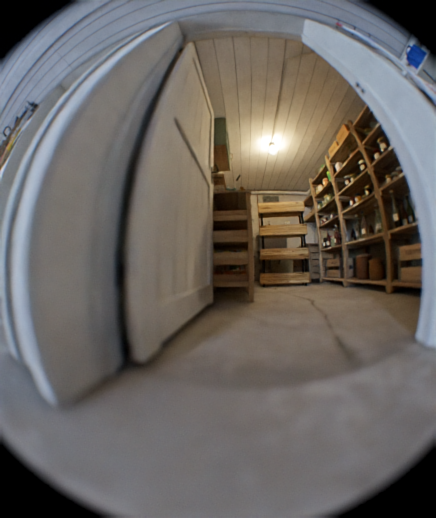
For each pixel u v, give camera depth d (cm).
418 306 40.8
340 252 215.5
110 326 30.1
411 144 19.5
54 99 49.3
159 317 43.1
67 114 15.8
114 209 33.7
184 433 14.2
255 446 11.5
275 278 208.5
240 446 11.8
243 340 52.3
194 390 25.8
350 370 24.1
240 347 46.9
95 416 12.4
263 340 51.1
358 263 135.7
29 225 13.4
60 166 17.1
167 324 47.4
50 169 15.5
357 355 28.9
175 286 59.2
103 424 11.5
